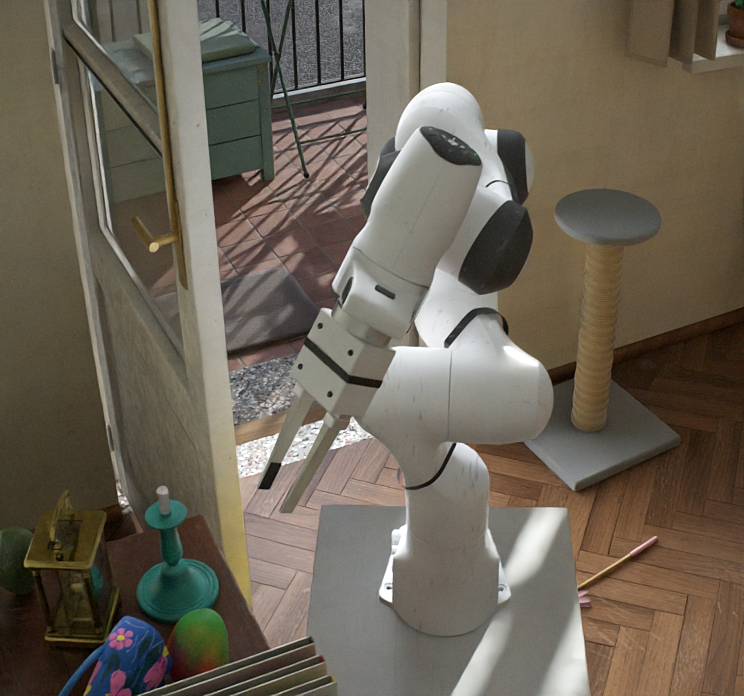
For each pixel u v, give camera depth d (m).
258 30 5.663
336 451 3.009
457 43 2.604
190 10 1.494
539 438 2.986
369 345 1.126
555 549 1.694
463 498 1.457
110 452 2.874
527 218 1.194
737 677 2.344
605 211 2.714
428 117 1.371
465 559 1.512
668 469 2.916
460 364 1.396
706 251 3.291
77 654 1.301
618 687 2.340
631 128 2.948
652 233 2.645
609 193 2.793
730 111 3.075
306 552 2.701
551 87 2.777
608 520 2.766
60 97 2.391
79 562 1.234
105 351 2.562
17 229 2.351
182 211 1.646
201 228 1.656
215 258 1.691
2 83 2.191
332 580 1.652
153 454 2.392
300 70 5.173
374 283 1.094
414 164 1.085
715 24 2.621
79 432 2.651
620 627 2.479
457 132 1.357
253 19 5.813
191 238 1.656
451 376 1.388
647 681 2.350
